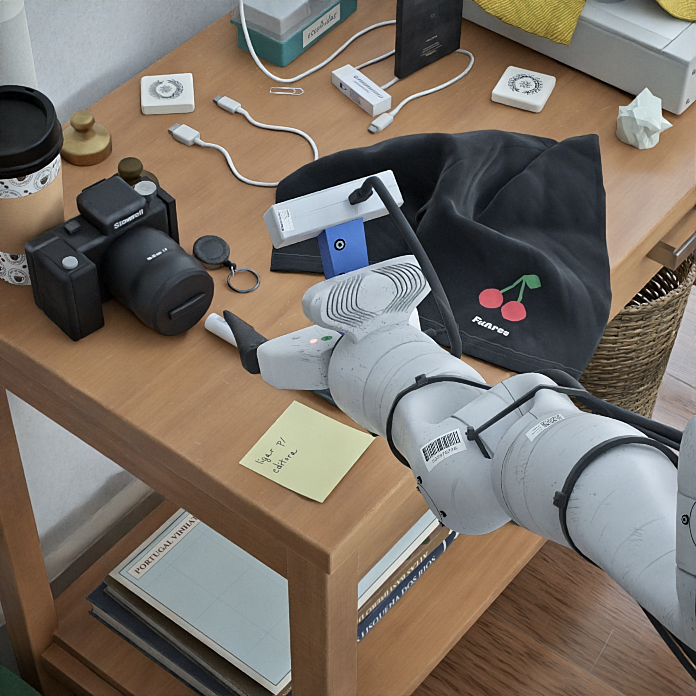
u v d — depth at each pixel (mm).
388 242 1377
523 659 1980
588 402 895
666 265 1489
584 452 777
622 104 1522
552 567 2076
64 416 1383
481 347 1295
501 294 1334
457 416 925
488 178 1404
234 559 1783
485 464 900
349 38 1592
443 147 1366
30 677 1849
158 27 1595
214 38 1591
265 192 1431
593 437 784
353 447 1223
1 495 1593
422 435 925
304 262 1362
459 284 1337
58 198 1302
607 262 1366
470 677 1961
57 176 1285
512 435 847
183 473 1233
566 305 1315
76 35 1501
